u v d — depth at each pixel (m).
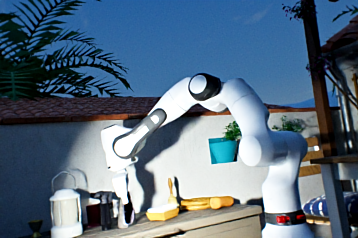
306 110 2.758
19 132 1.743
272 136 1.118
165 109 1.384
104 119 1.940
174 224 1.462
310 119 2.795
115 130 1.487
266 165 1.114
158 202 2.052
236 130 2.298
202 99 1.283
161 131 2.126
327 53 2.827
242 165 2.398
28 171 1.739
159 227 1.431
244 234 1.641
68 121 1.848
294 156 1.147
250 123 1.167
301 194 2.631
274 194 1.116
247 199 2.378
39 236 1.579
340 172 1.275
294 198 1.112
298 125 2.720
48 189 1.771
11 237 1.669
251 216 1.681
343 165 1.264
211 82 1.263
